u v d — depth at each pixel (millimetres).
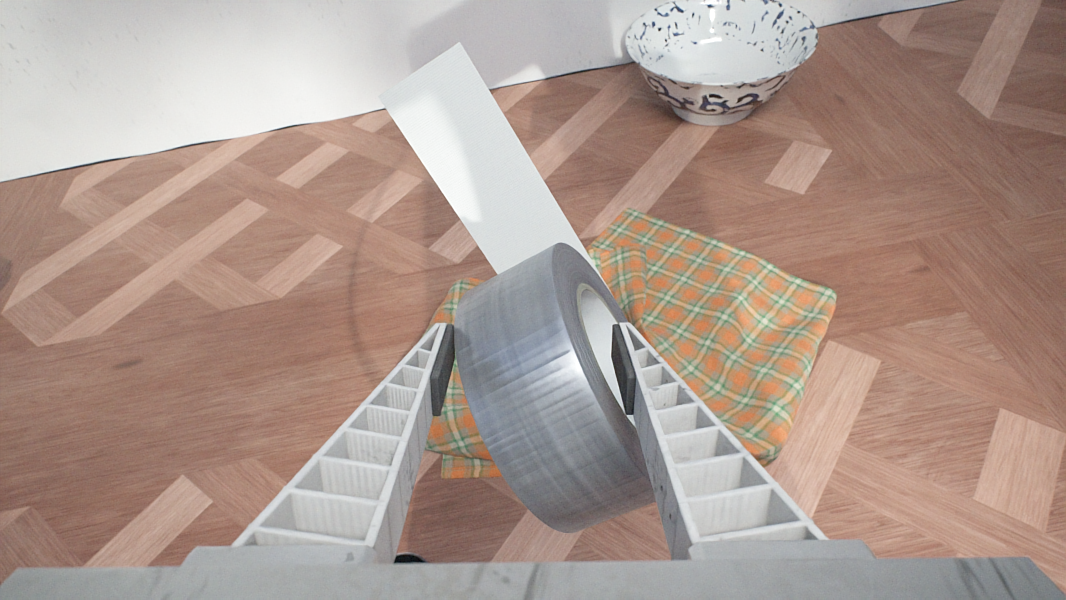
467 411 484
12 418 571
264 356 588
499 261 231
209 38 752
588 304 213
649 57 777
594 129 773
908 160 675
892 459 460
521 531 453
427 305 609
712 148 724
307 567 75
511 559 441
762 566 75
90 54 744
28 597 70
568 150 750
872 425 479
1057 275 554
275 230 709
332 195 741
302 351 587
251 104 820
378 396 143
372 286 634
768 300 565
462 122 210
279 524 108
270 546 95
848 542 97
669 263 610
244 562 92
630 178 704
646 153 731
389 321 600
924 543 420
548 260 179
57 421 563
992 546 414
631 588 72
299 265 666
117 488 512
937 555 414
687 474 119
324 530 112
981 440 462
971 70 772
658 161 719
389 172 759
